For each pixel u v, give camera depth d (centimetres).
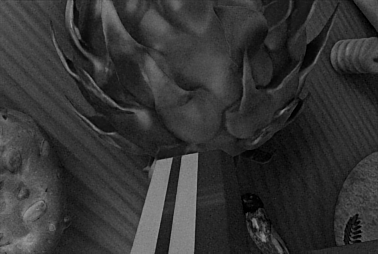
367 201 31.4
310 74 31.6
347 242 32.5
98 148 25.5
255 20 16.2
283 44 19.5
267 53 18.7
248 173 29.9
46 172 21.5
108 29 17.3
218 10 14.8
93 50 19.7
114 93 19.7
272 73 19.5
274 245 28.8
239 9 15.4
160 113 18.5
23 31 23.4
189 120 18.6
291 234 31.7
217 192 7.8
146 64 16.6
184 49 18.0
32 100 23.8
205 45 18.1
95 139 25.4
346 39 32.8
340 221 32.8
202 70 18.3
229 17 15.2
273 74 19.5
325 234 33.1
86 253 25.6
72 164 24.9
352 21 32.9
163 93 17.4
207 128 19.0
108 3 17.0
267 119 19.7
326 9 31.8
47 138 22.2
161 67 18.0
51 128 24.3
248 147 20.4
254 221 29.0
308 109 31.7
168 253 6.2
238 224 6.9
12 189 21.0
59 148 24.5
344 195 33.0
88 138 25.2
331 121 32.6
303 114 31.5
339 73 32.7
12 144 20.7
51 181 21.7
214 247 6.2
